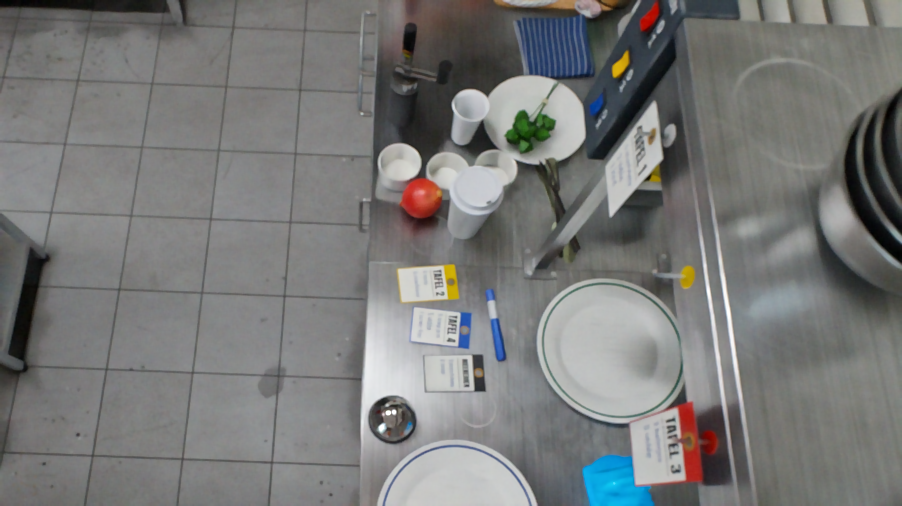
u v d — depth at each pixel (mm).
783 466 428
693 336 506
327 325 1933
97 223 2020
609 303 990
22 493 1767
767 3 937
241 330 1922
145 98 2163
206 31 2252
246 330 1923
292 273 1982
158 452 1809
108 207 2037
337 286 1972
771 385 445
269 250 2003
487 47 1145
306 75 2205
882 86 523
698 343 498
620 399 944
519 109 1097
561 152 1063
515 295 1002
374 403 936
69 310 1931
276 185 2073
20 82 2172
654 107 557
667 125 563
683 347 521
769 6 931
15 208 2030
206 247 2002
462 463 908
